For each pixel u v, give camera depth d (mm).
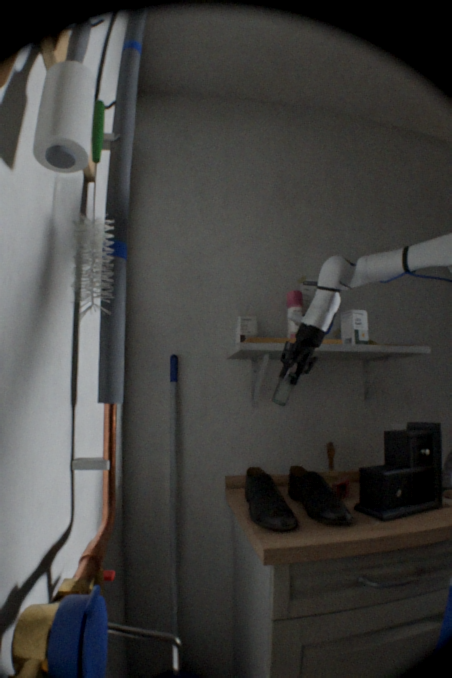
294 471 1022
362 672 656
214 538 1080
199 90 1211
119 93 570
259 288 1179
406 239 1267
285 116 1266
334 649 659
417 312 1239
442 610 689
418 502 804
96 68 554
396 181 1292
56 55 309
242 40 976
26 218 332
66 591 289
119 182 550
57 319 446
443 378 1226
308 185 1242
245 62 1074
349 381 1181
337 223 1238
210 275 1164
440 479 810
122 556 1021
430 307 1249
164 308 1136
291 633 650
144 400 1099
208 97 1238
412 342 1224
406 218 1278
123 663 921
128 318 1120
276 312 1177
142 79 1148
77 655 198
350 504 885
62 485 464
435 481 815
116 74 755
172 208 1174
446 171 1335
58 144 262
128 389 1097
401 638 673
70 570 480
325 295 849
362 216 1254
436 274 1267
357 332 987
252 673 772
